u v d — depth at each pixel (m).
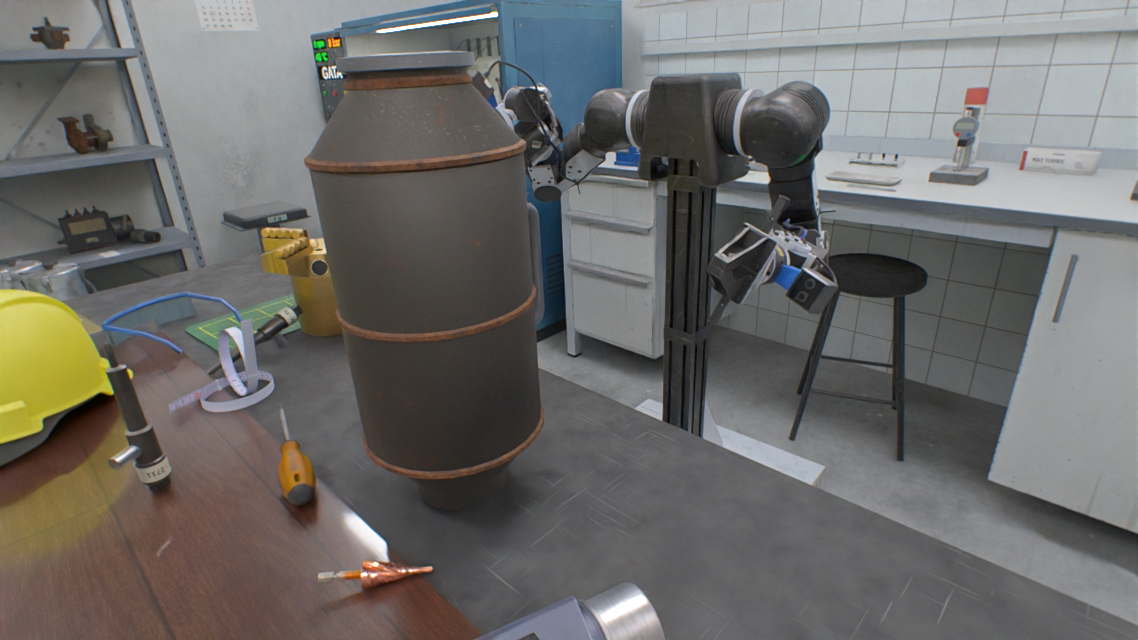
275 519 0.564
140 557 0.526
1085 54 1.790
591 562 0.502
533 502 0.574
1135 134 1.767
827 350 2.675
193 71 3.180
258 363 0.884
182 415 0.750
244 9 3.276
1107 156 1.807
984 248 2.132
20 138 2.739
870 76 2.217
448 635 0.440
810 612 0.446
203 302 1.142
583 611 0.384
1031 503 1.764
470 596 0.475
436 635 0.440
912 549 0.497
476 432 0.497
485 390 0.487
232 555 0.524
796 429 2.078
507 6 2.318
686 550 0.509
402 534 0.542
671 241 1.042
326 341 0.946
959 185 1.687
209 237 3.433
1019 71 1.912
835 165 2.070
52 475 0.644
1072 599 0.443
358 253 0.437
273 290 1.187
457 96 0.435
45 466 0.660
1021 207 1.431
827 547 0.504
